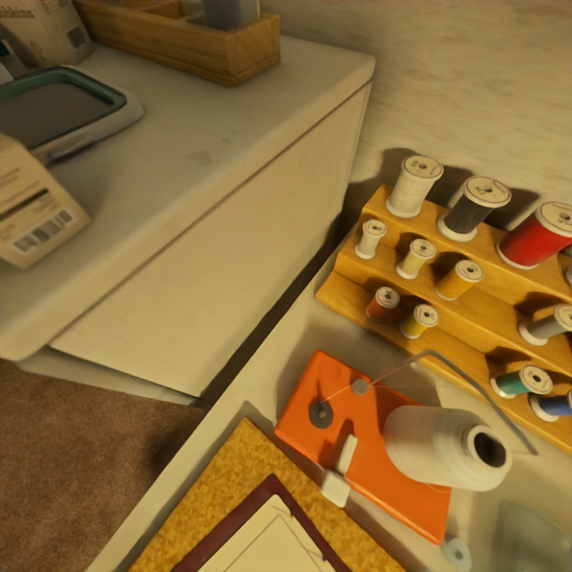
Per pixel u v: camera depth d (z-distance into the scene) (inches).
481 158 11.13
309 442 9.44
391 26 9.86
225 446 10.21
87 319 5.27
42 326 4.56
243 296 11.14
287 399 11.50
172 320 7.72
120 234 5.24
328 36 11.32
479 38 8.74
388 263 12.64
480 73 9.32
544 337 9.98
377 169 14.44
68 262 4.88
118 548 9.04
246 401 11.49
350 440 9.12
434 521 8.23
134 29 9.57
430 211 12.22
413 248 10.83
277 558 8.44
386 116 12.21
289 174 9.07
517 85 8.98
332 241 19.76
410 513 8.35
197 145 6.93
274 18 8.69
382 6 9.61
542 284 9.98
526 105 9.20
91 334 5.53
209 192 6.28
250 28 8.15
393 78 10.99
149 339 7.27
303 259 15.78
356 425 9.70
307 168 9.98
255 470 9.78
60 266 4.83
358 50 11.03
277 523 8.90
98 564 8.84
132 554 8.95
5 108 8.11
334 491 8.20
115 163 6.56
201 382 12.19
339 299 13.45
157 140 7.10
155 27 8.91
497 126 10.07
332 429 9.65
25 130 7.37
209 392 13.88
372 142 13.51
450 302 11.44
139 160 6.61
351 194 16.81
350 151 12.97
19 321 4.30
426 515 8.31
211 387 13.74
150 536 9.19
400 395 10.25
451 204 13.34
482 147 10.84
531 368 9.71
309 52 10.39
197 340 9.69
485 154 10.95
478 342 11.52
